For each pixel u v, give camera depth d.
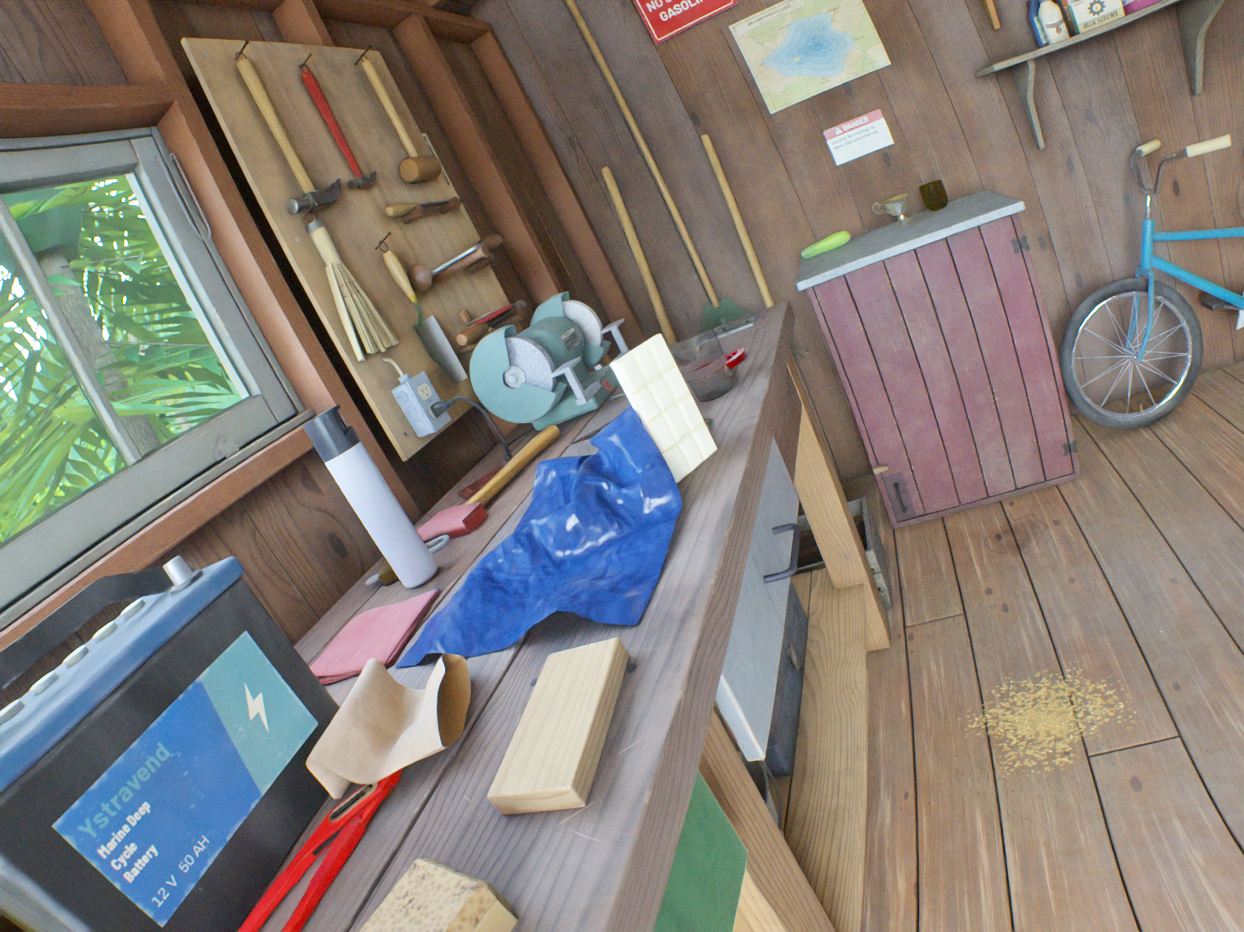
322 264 1.084
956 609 1.565
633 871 0.312
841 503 1.437
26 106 0.653
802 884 0.611
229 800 0.402
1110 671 1.148
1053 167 1.722
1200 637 1.076
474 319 1.455
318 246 1.066
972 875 0.951
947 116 1.765
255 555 0.936
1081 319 1.695
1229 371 1.738
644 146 2.067
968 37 1.629
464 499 1.133
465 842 0.375
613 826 0.340
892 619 1.657
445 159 1.718
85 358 0.742
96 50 0.831
